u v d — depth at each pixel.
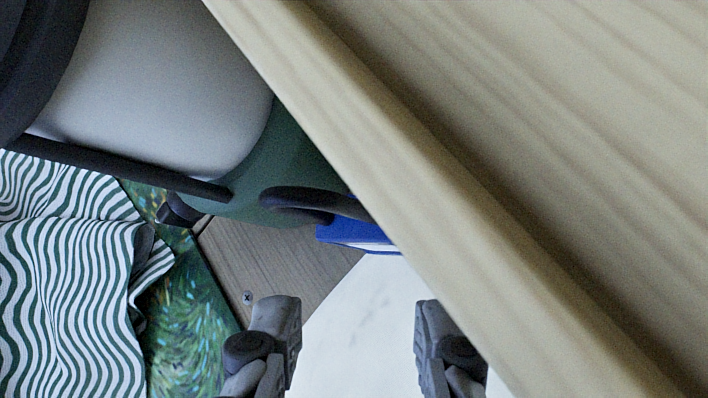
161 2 0.206
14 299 0.443
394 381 0.267
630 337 0.073
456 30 0.096
